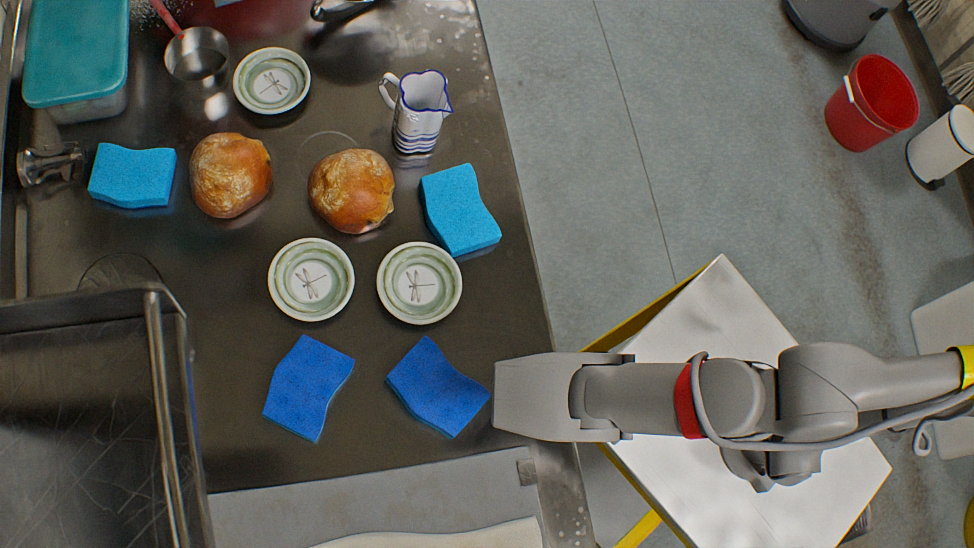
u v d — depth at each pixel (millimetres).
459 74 991
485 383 872
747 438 599
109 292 339
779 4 2365
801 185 2142
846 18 2125
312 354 823
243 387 826
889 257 2126
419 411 824
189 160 896
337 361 825
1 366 360
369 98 960
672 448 935
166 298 364
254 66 935
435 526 805
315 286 866
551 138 2042
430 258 894
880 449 1925
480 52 1007
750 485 935
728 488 929
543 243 1944
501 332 893
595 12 2205
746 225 2064
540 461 854
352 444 827
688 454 935
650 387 643
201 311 844
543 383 696
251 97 923
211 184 835
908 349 2040
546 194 1988
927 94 2386
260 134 921
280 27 972
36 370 363
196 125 911
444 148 954
